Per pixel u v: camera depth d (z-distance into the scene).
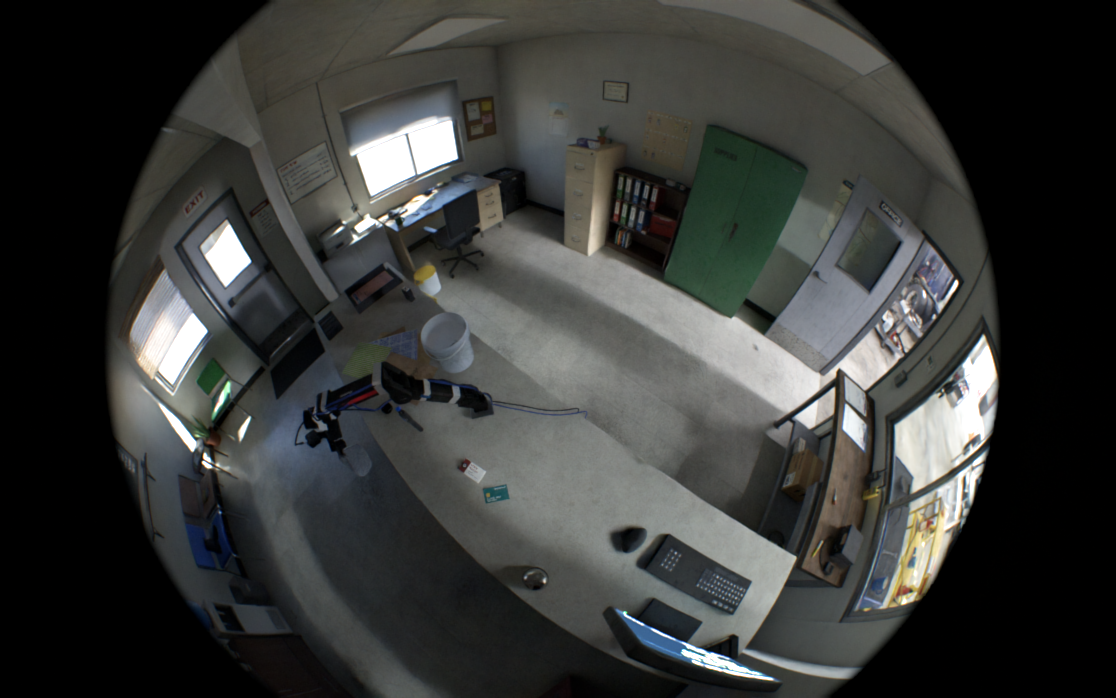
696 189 2.016
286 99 0.955
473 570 1.387
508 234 3.624
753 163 1.492
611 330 2.579
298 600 0.885
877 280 1.199
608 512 0.804
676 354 2.408
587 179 2.505
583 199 2.720
